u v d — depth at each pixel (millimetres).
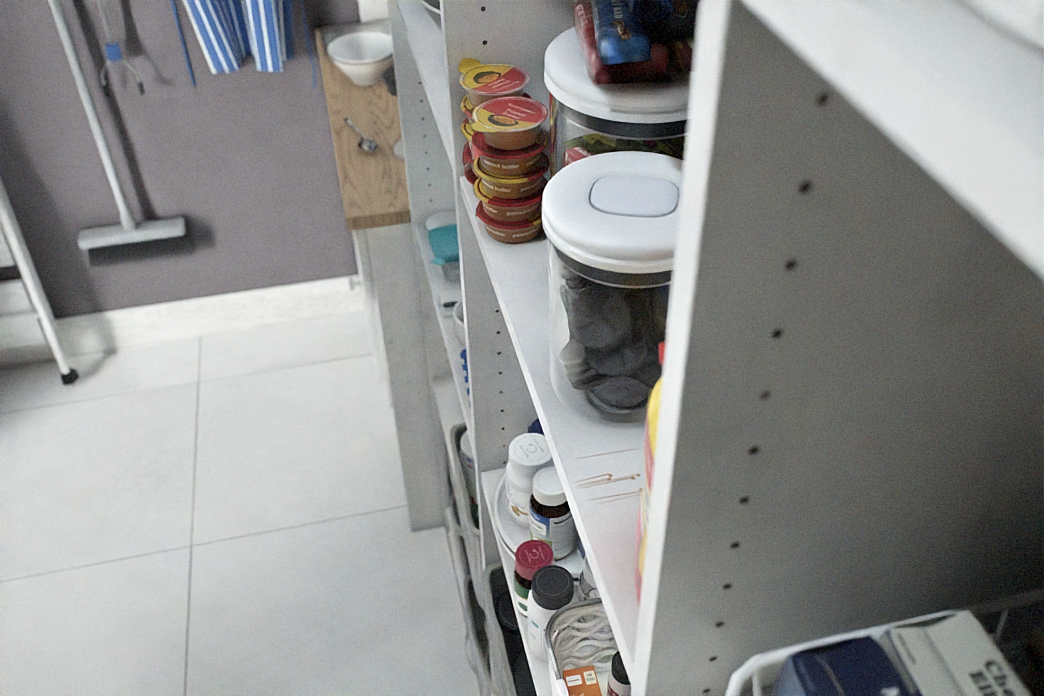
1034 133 170
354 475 2456
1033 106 178
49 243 2604
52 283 2682
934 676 406
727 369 370
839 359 381
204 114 2476
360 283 2417
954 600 529
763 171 314
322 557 2258
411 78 1563
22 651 2079
